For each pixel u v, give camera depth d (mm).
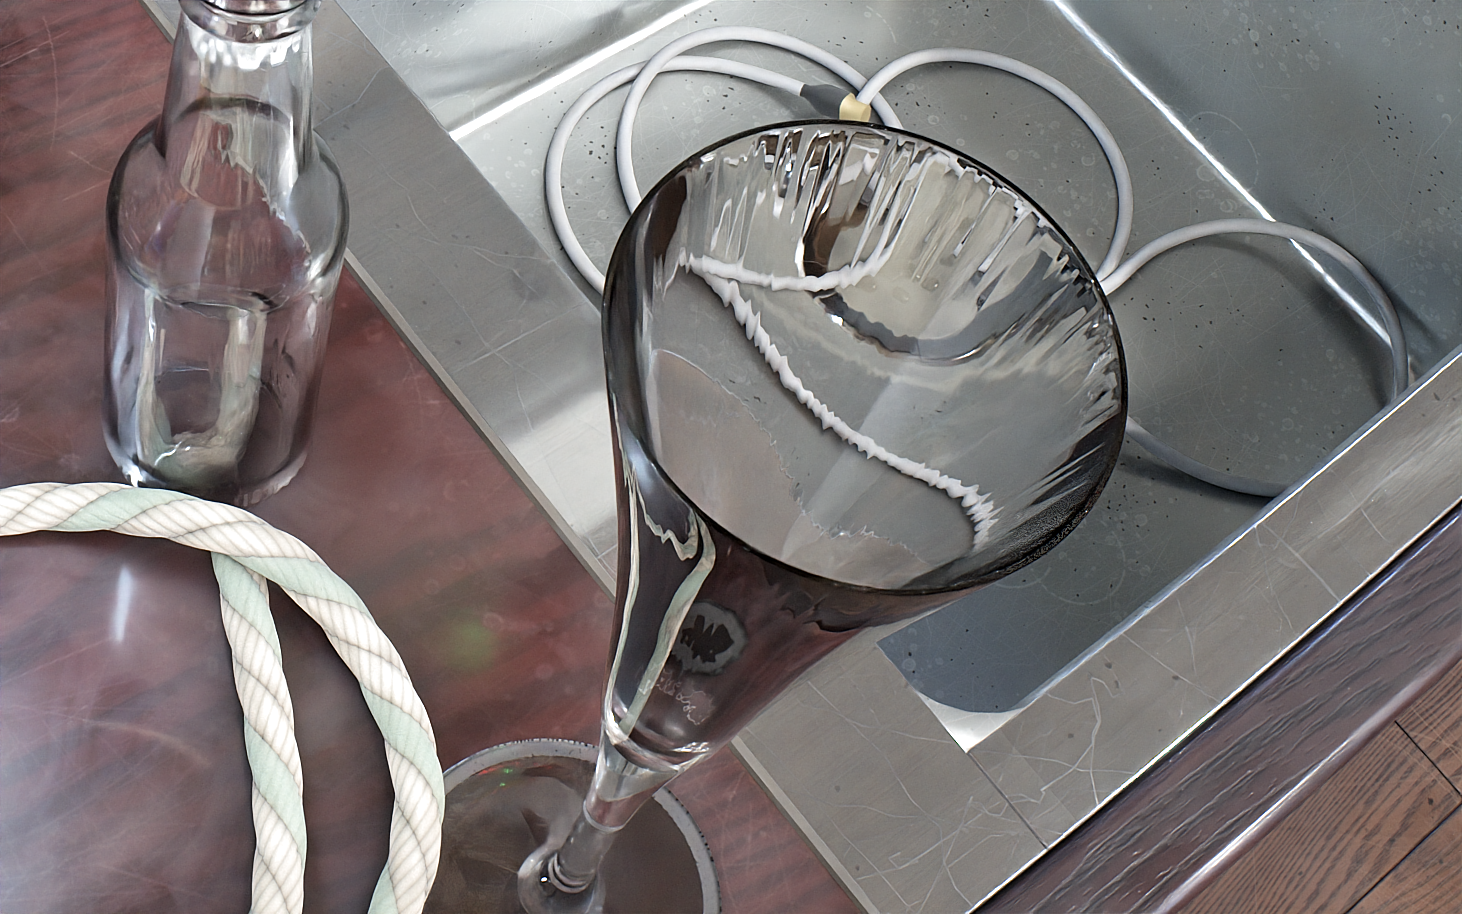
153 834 510
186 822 512
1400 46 738
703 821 519
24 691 528
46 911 497
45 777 516
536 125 828
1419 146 748
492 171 815
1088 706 541
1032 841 520
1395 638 555
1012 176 828
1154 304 799
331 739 526
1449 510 579
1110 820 524
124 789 515
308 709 530
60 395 574
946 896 511
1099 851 519
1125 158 837
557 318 597
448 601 549
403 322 592
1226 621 556
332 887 505
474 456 572
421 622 545
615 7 832
